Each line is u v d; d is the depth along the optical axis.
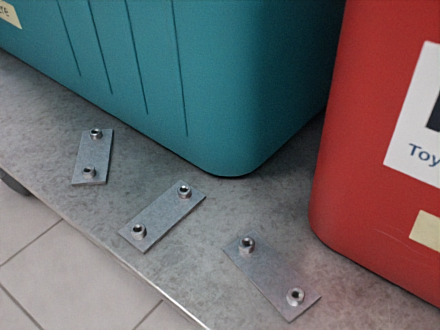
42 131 0.429
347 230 0.291
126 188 0.371
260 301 0.293
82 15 0.363
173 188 0.364
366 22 0.199
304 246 0.323
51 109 0.454
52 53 0.447
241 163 0.360
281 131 0.379
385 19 0.190
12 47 0.514
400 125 0.216
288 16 0.298
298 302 0.282
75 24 0.380
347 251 0.305
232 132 0.334
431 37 0.182
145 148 0.406
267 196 0.358
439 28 0.177
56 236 0.585
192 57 0.297
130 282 0.531
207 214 0.347
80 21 0.371
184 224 0.341
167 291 0.301
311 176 0.373
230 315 0.287
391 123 0.219
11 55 0.536
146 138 0.416
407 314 0.283
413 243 0.260
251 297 0.295
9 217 0.611
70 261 0.556
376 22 0.194
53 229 0.593
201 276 0.308
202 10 0.266
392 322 0.279
